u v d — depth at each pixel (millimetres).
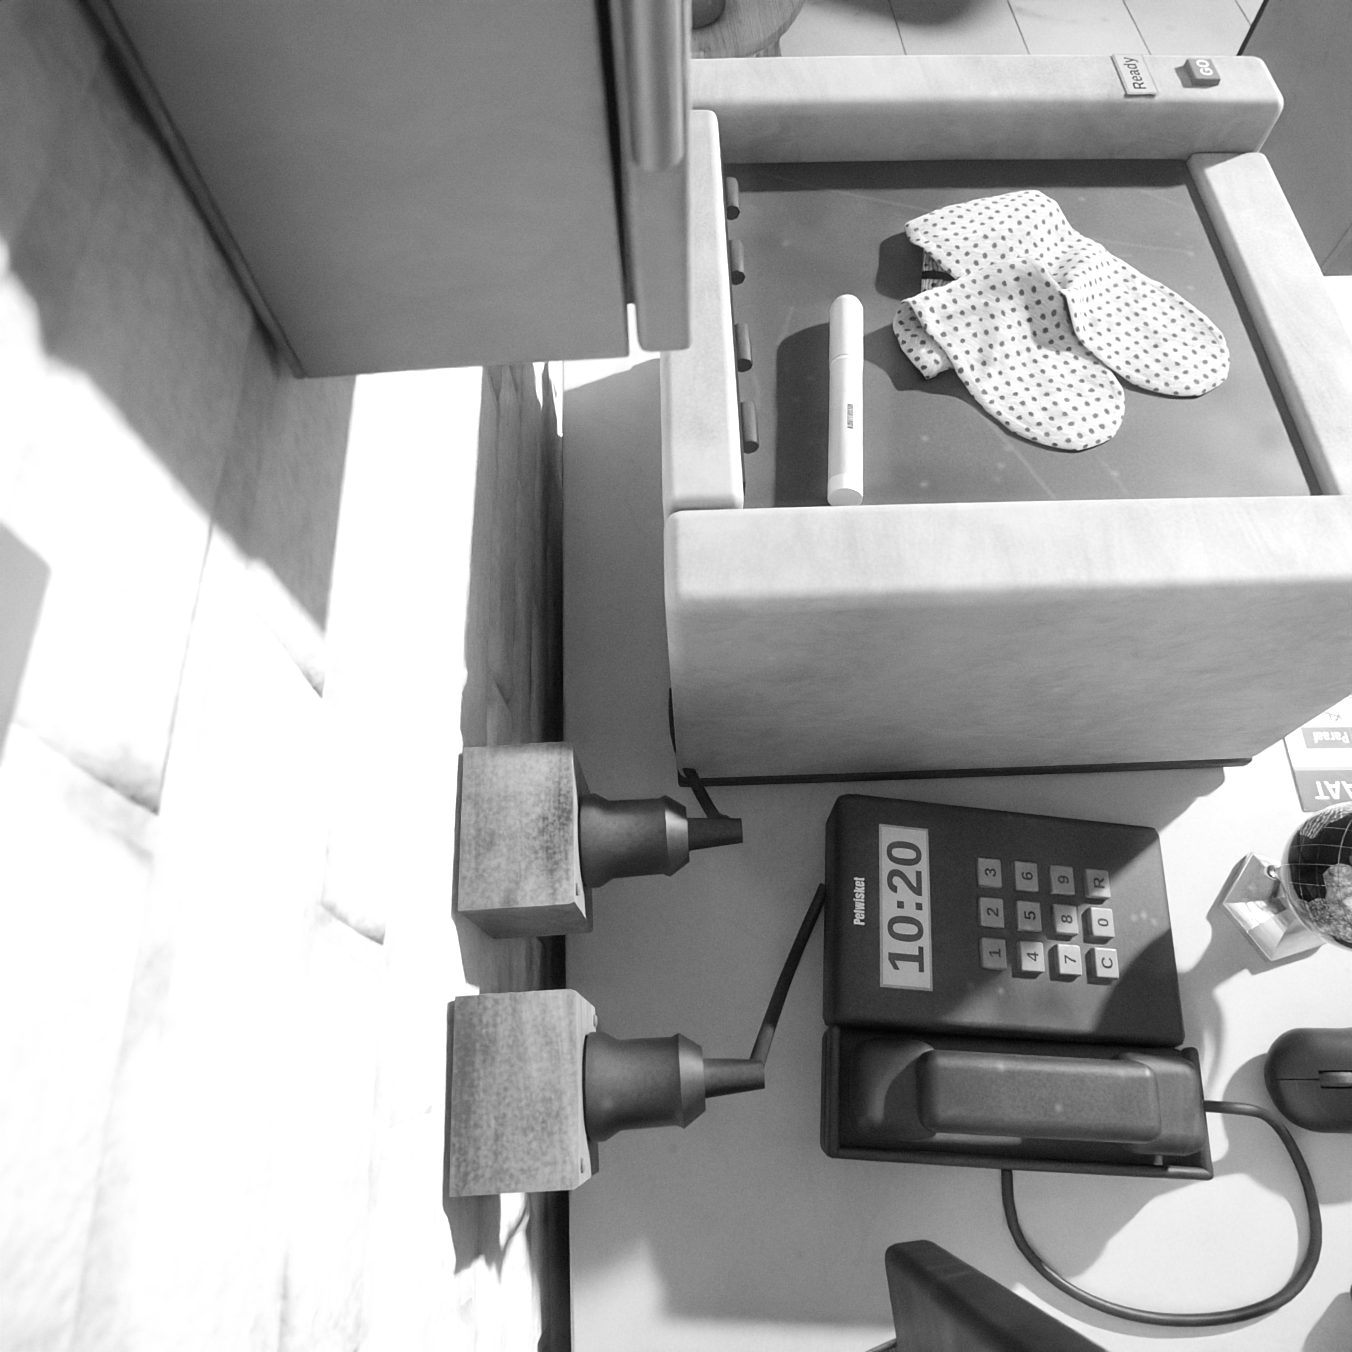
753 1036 511
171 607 162
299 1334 193
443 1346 293
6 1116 113
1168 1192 475
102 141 151
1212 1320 445
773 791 572
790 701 447
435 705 344
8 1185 112
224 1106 169
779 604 362
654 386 711
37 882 122
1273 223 493
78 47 142
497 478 515
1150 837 525
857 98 495
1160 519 375
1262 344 464
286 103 158
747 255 490
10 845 118
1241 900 530
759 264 487
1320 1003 514
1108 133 511
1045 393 445
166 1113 152
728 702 446
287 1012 200
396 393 313
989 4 2194
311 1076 213
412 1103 282
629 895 545
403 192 176
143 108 164
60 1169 122
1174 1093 439
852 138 512
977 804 567
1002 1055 439
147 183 161
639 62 151
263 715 199
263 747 198
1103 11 2183
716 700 443
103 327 146
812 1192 478
